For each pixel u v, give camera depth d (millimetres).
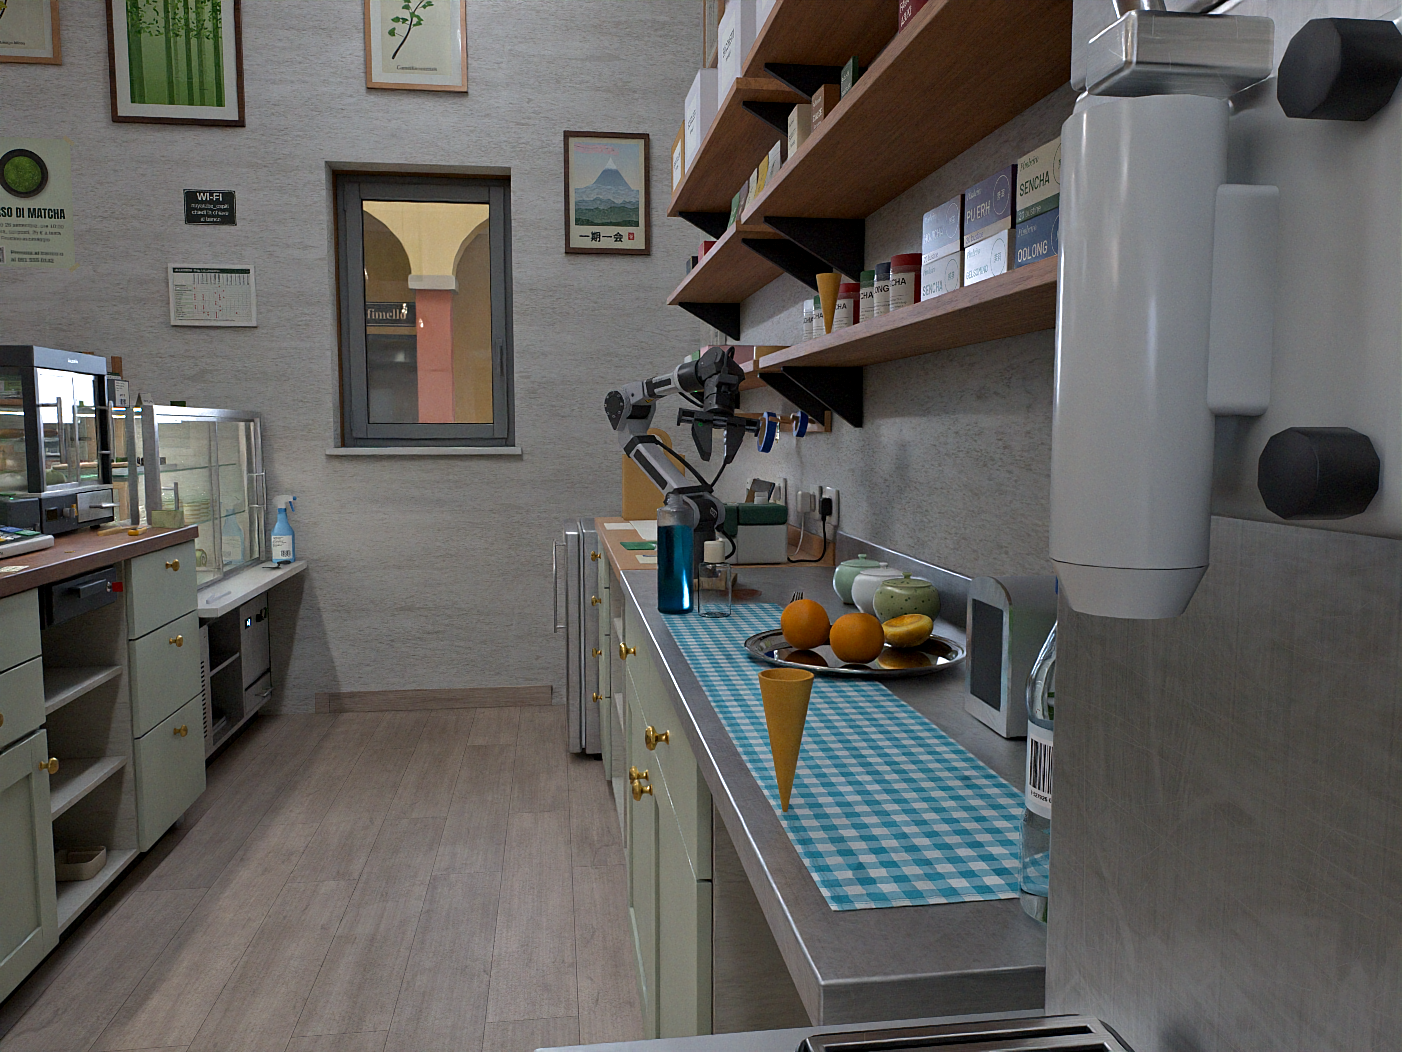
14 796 2147
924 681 1297
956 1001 604
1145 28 271
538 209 4472
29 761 2194
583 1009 2220
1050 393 1382
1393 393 242
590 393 4574
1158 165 267
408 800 3471
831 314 1832
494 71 4396
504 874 2893
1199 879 370
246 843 3111
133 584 2748
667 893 1592
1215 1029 362
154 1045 2091
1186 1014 378
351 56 4315
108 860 2721
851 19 1899
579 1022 2171
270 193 4322
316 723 4381
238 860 2988
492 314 4684
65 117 4192
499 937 2535
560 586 4634
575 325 4538
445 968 2389
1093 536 282
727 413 1925
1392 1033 285
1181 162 267
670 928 1556
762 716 1136
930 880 723
